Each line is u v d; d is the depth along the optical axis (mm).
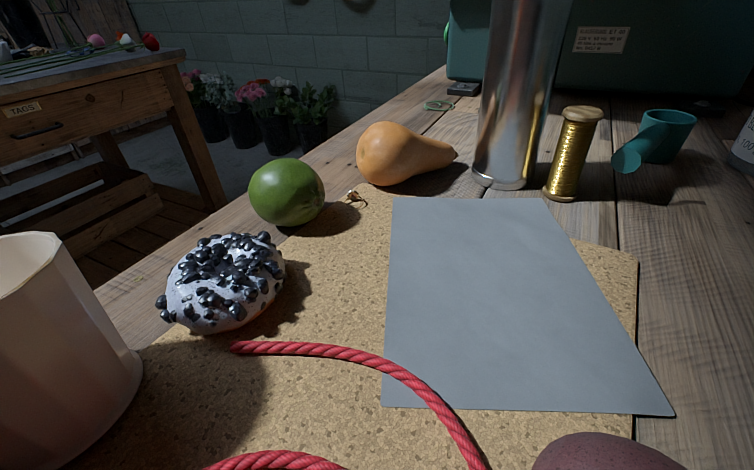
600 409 173
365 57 2149
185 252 297
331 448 165
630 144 307
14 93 932
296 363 202
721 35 474
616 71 548
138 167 2599
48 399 147
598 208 323
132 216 1534
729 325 214
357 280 255
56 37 2460
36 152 1037
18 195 1441
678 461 157
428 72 2024
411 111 577
